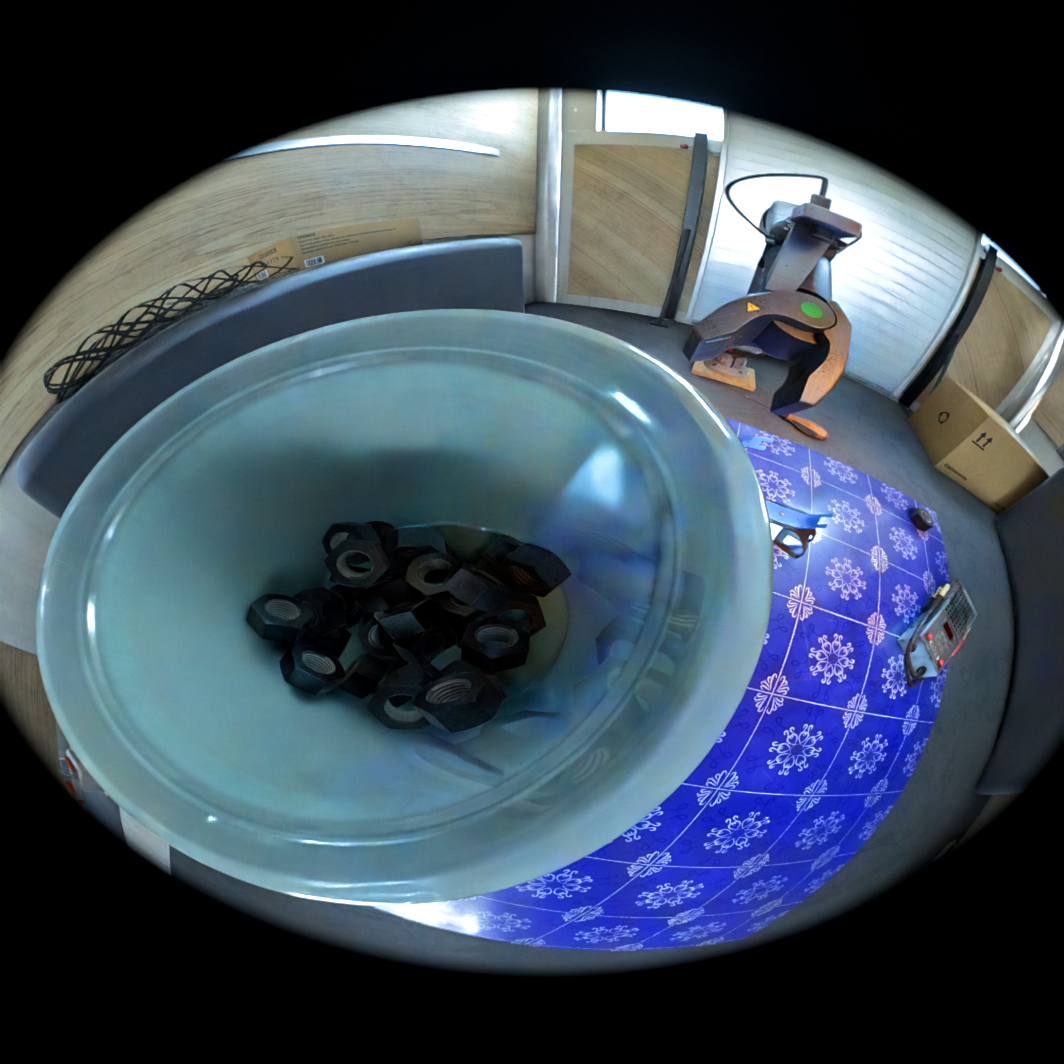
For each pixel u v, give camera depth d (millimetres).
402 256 273
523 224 582
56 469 81
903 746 185
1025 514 280
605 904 99
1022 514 292
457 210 394
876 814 120
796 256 105
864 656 276
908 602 312
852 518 397
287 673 195
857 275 388
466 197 362
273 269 203
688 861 142
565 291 952
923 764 151
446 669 227
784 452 474
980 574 328
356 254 252
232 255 169
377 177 171
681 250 578
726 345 213
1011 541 323
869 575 341
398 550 280
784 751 222
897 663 263
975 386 435
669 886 115
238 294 163
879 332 532
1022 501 294
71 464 97
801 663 281
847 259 351
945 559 351
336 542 292
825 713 242
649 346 705
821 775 192
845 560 355
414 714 211
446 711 163
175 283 134
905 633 282
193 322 140
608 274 819
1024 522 282
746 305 160
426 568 296
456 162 211
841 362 156
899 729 205
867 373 696
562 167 348
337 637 264
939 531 387
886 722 217
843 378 740
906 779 145
